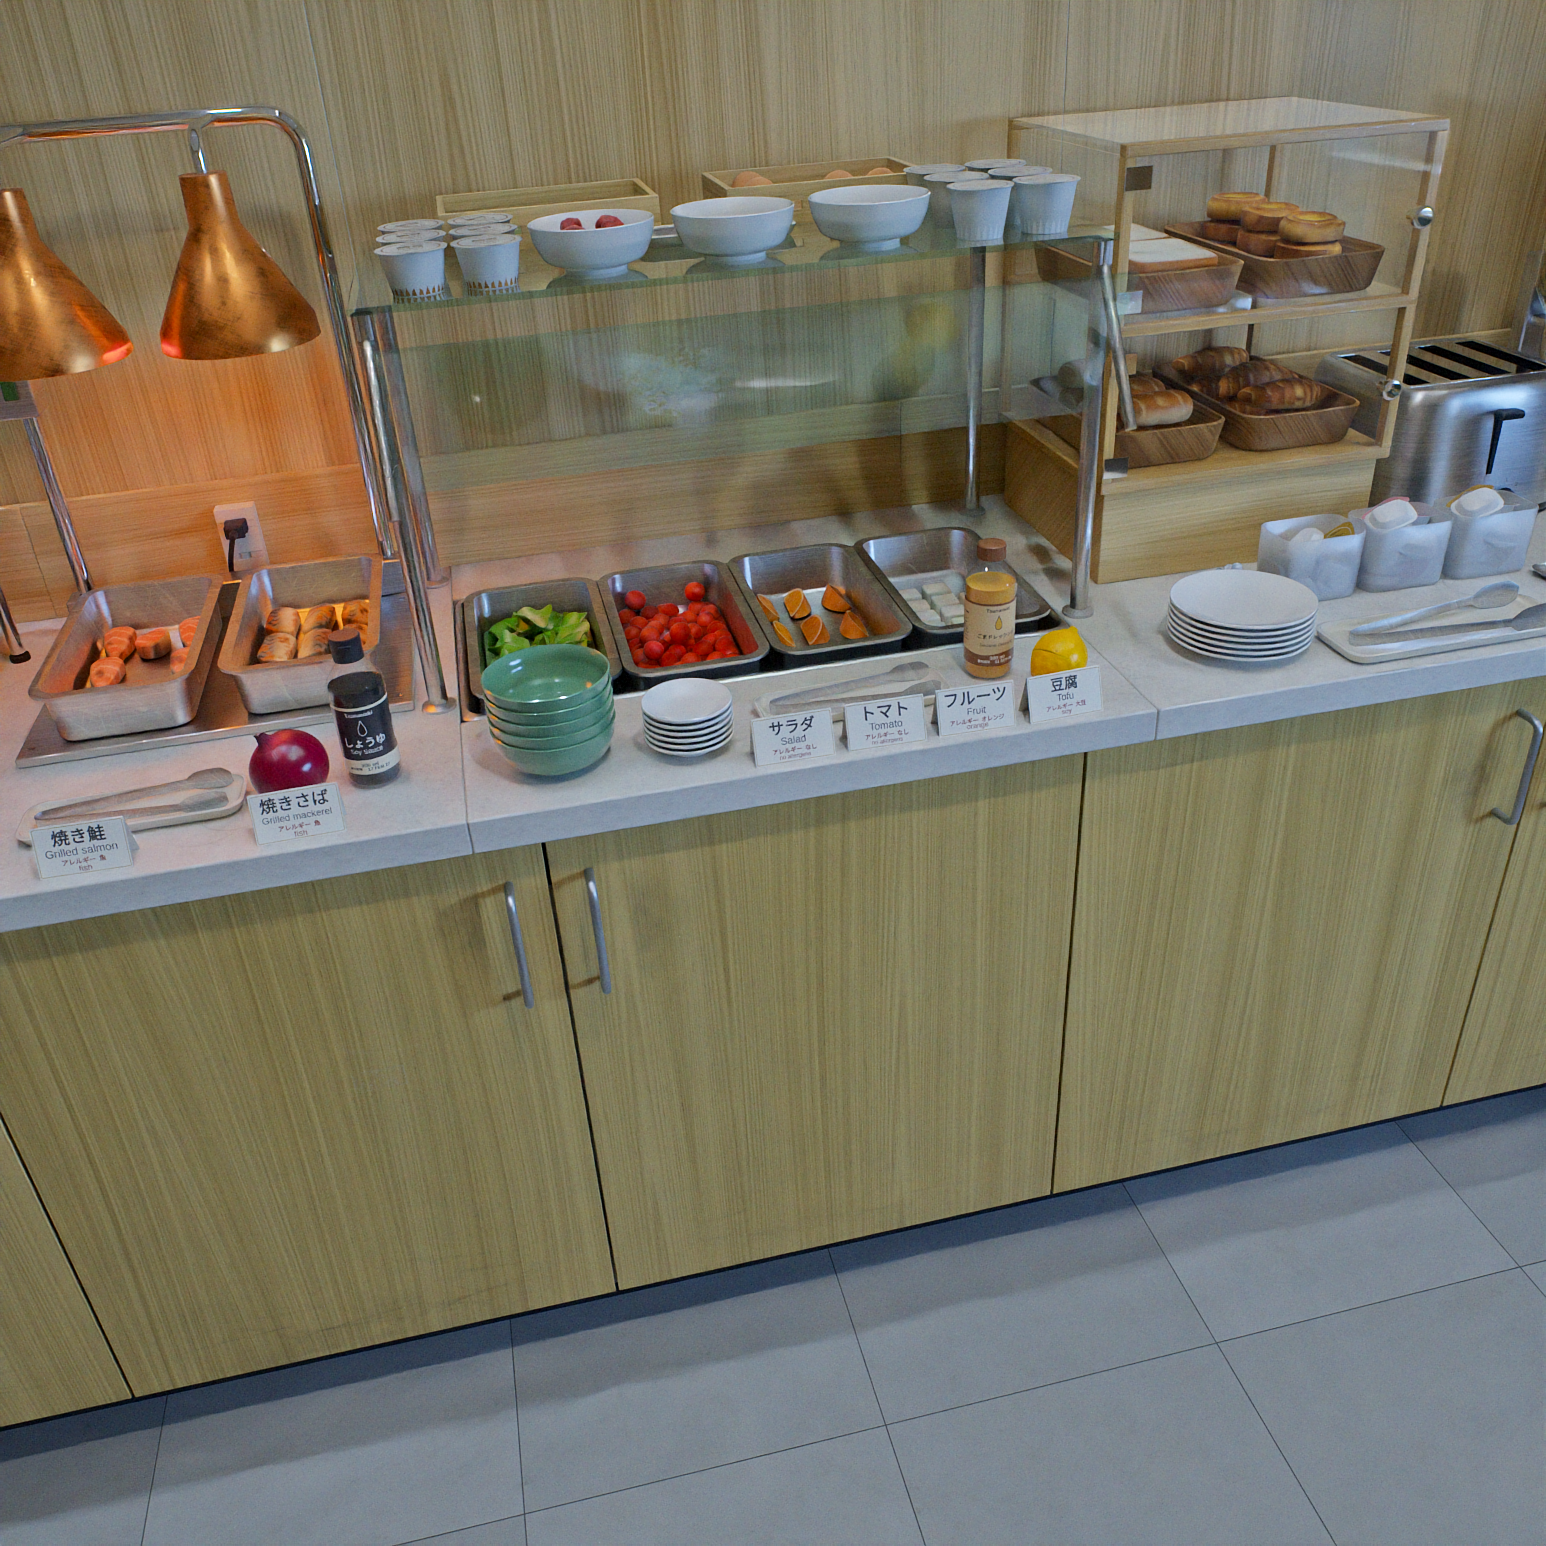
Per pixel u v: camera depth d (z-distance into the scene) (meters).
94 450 1.770
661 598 1.859
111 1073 1.420
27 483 1.772
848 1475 1.636
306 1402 1.759
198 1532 1.617
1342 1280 1.835
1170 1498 1.591
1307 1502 1.578
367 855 1.336
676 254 1.813
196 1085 1.452
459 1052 1.509
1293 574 1.663
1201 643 1.541
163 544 1.827
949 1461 1.645
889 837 1.495
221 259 1.405
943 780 1.474
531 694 1.430
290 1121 1.504
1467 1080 1.939
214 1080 1.454
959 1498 1.605
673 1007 1.545
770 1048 1.609
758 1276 1.892
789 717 1.399
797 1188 1.738
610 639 1.653
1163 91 1.849
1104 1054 1.743
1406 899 1.727
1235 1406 1.686
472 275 1.357
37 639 1.786
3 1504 1.659
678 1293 1.875
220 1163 1.511
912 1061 1.672
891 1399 1.720
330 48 1.610
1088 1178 1.857
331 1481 1.664
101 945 1.344
